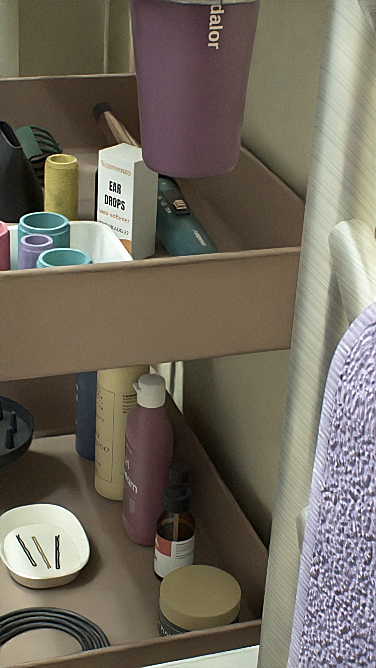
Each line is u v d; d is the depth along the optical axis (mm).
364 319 401
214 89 649
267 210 974
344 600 419
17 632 1061
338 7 461
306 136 968
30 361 805
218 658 875
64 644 1054
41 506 1199
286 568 577
